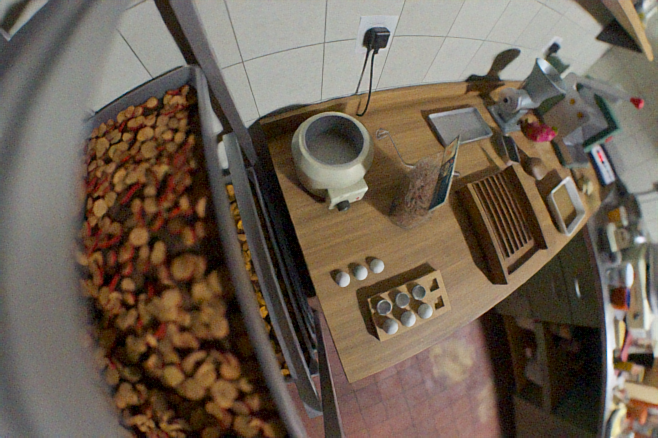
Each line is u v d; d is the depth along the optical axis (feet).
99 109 0.818
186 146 0.716
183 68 0.774
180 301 0.611
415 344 1.304
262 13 0.767
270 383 0.500
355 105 1.603
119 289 0.611
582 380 1.780
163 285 0.616
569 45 1.092
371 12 0.888
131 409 0.497
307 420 3.414
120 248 0.632
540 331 2.437
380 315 1.306
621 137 1.369
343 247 1.467
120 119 0.779
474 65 1.452
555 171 1.658
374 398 3.521
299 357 1.091
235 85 1.136
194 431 0.505
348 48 1.115
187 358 0.538
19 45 0.234
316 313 3.723
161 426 0.484
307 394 1.037
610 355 1.067
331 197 1.293
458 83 1.633
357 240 1.479
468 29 1.046
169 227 0.642
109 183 0.699
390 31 1.033
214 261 0.653
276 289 1.182
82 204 0.692
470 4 0.835
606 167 1.517
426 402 3.449
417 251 1.459
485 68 1.506
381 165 1.615
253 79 1.143
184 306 0.613
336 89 1.454
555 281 2.141
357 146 1.366
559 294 2.071
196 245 0.663
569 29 0.874
